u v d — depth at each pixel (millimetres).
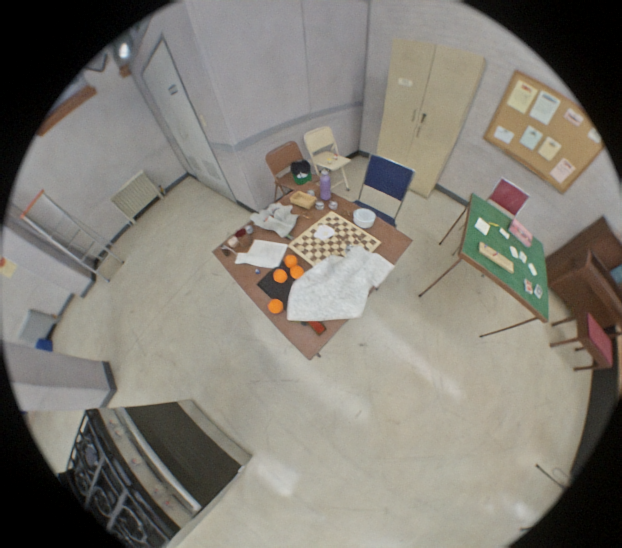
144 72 789
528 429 823
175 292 1706
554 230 1151
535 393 957
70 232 1457
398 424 1098
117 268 1996
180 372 1339
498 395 1051
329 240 930
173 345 1451
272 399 1245
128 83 948
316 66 1055
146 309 1639
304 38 757
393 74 1070
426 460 932
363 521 744
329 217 1003
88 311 1693
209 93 778
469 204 1086
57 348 1405
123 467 328
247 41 583
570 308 1172
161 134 1939
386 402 1184
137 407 693
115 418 485
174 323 1550
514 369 1116
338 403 1212
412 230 1860
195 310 1600
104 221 1952
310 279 840
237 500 848
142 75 847
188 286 1725
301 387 1279
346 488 901
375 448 1034
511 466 709
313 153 1953
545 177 924
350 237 932
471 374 1181
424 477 866
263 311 801
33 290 1065
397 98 1278
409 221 1921
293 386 1285
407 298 1529
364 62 1279
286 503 853
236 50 601
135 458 399
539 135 714
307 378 1307
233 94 864
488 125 1069
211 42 466
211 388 1283
